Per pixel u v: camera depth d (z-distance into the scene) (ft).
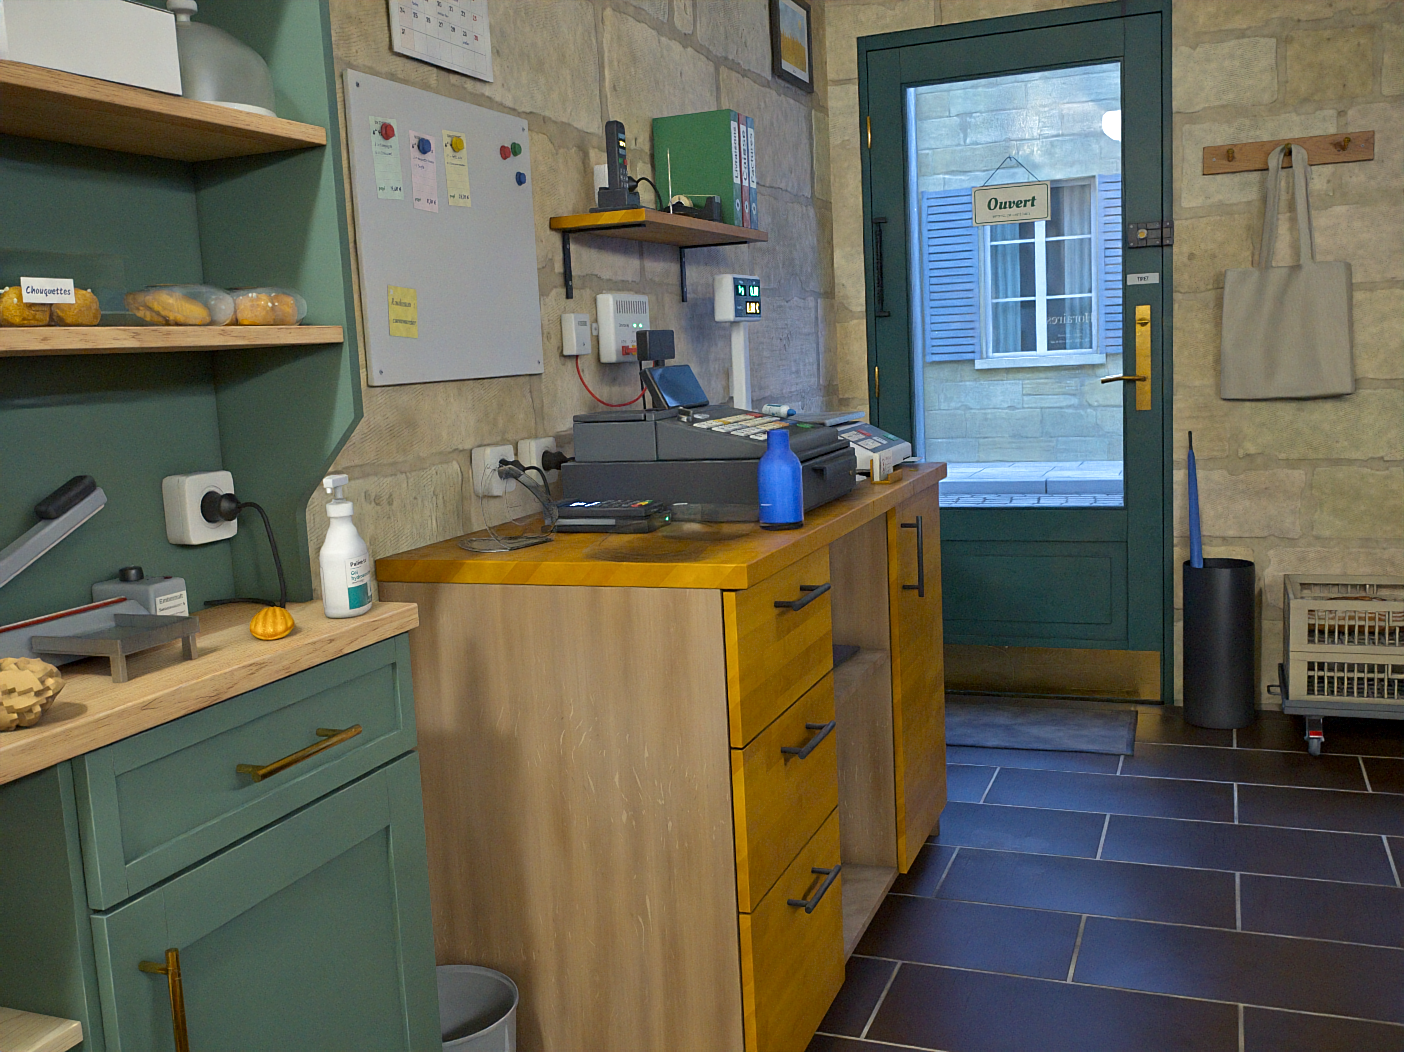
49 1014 3.955
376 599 6.598
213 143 4.930
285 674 4.574
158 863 4.066
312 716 4.792
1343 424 12.700
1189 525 13.105
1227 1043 7.223
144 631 4.260
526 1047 6.651
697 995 6.241
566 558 6.274
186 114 4.405
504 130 7.666
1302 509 12.961
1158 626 13.628
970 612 14.351
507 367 7.705
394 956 5.270
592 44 8.851
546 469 7.957
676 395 8.014
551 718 6.320
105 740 3.838
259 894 4.493
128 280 5.040
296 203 5.189
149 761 4.031
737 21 11.476
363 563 5.118
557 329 8.394
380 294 6.545
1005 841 10.248
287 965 4.667
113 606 4.688
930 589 9.806
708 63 10.826
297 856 4.677
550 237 8.301
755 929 6.157
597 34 8.958
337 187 5.129
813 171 13.655
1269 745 12.221
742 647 5.980
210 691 4.235
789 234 12.865
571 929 6.450
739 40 11.529
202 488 5.239
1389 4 12.081
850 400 14.482
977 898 9.243
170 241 5.240
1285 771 11.501
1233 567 13.090
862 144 14.041
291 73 5.112
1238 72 12.594
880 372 14.322
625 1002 6.395
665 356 8.435
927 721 9.719
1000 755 12.335
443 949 6.756
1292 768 11.568
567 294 8.460
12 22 3.780
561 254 8.439
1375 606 11.420
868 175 14.065
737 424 7.574
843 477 7.951
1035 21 13.228
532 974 6.574
